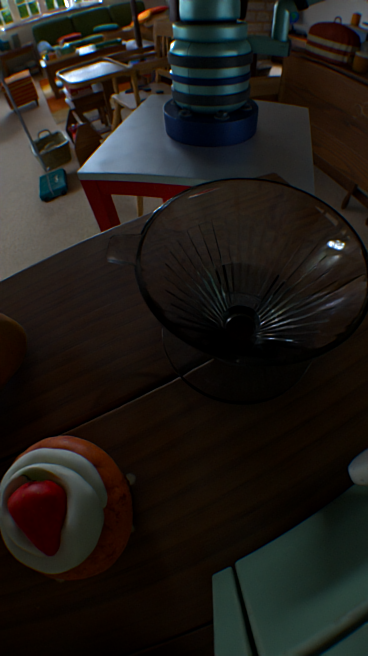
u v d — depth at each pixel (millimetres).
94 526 100
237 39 296
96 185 432
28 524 90
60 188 1627
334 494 154
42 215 1592
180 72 342
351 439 169
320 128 1289
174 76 354
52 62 2265
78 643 113
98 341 208
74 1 2979
